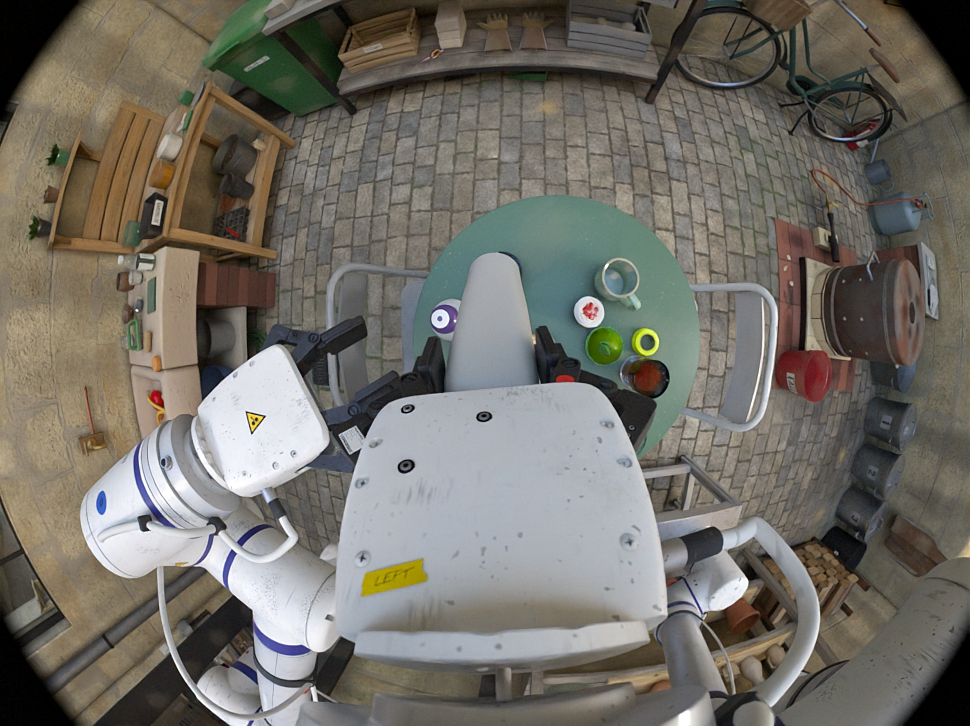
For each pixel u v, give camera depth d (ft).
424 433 0.337
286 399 0.645
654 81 3.093
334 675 2.889
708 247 3.981
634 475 0.262
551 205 2.059
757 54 2.370
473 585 0.180
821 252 3.496
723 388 4.231
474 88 4.062
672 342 2.071
